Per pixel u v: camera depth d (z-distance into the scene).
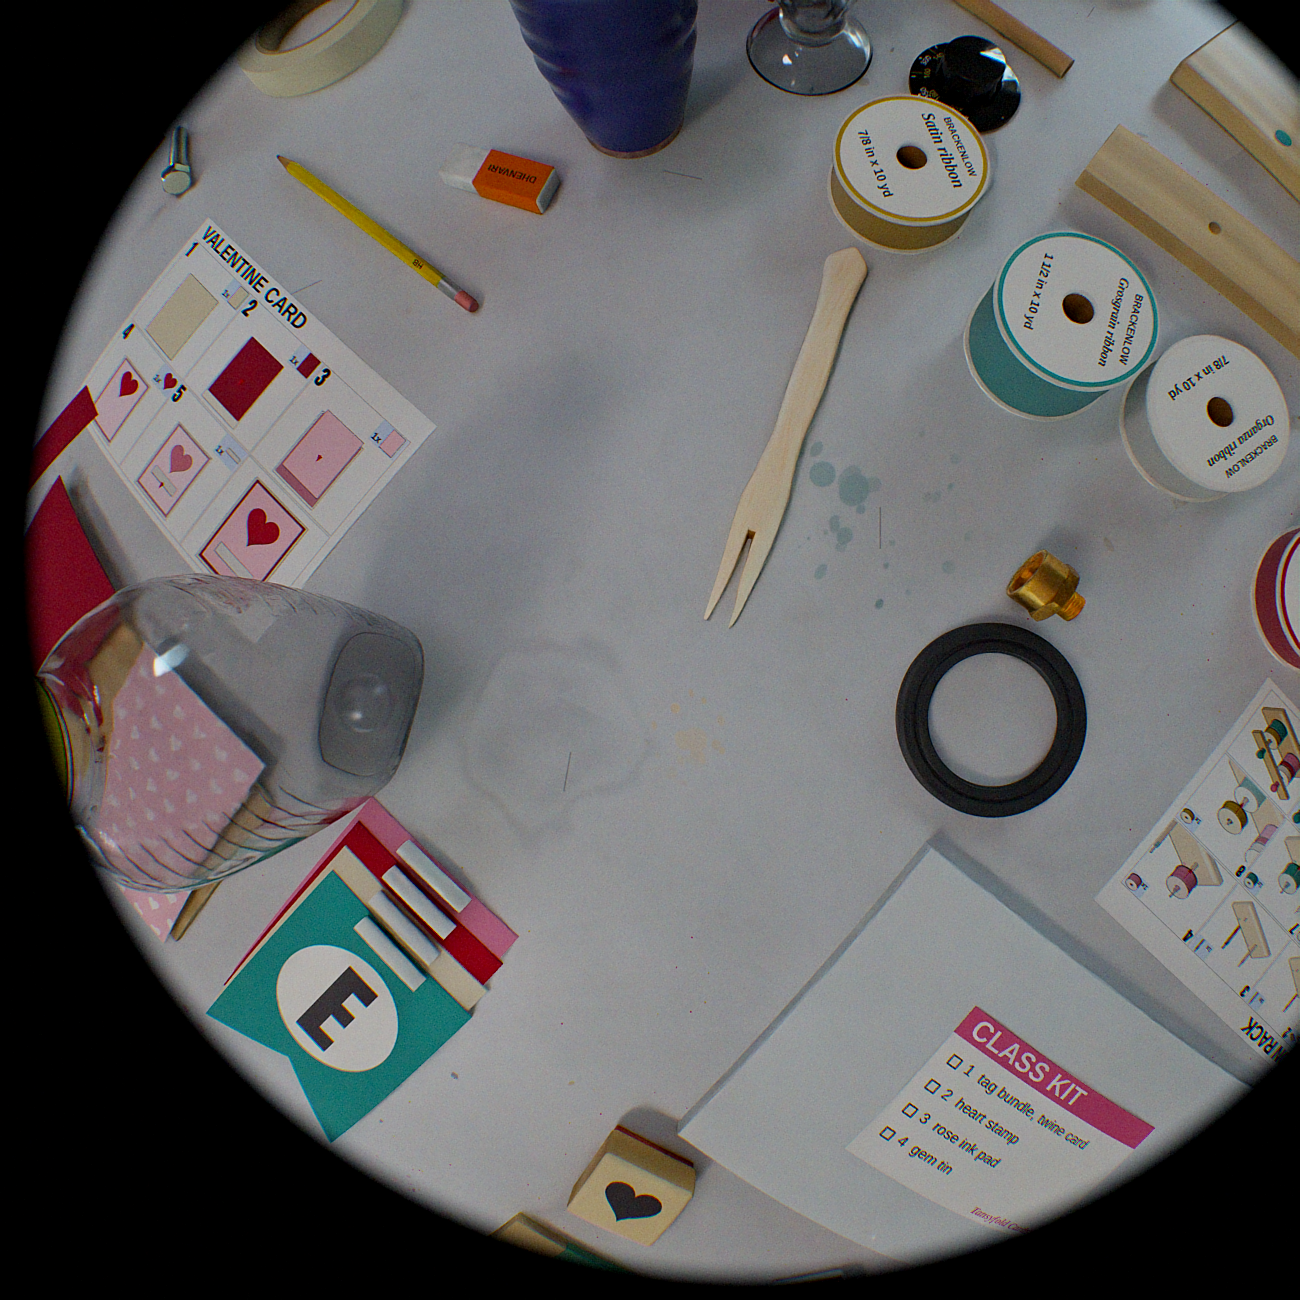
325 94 0.326
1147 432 0.282
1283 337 0.304
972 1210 0.247
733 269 0.311
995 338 0.274
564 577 0.293
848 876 0.277
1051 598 0.267
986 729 0.285
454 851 0.278
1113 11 0.334
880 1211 0.248
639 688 0.287
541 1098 0.264
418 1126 0.261
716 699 0.286
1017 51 0.329
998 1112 0.254
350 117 0.324
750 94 0.324
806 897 0.276
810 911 0.275
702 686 0.287
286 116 0.325
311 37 0.333
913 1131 0.253
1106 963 0.272
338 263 0.312
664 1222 0.236
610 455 0.300
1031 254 0.268
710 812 0.281
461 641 0.289
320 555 0.293
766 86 0.324
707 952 0.273
